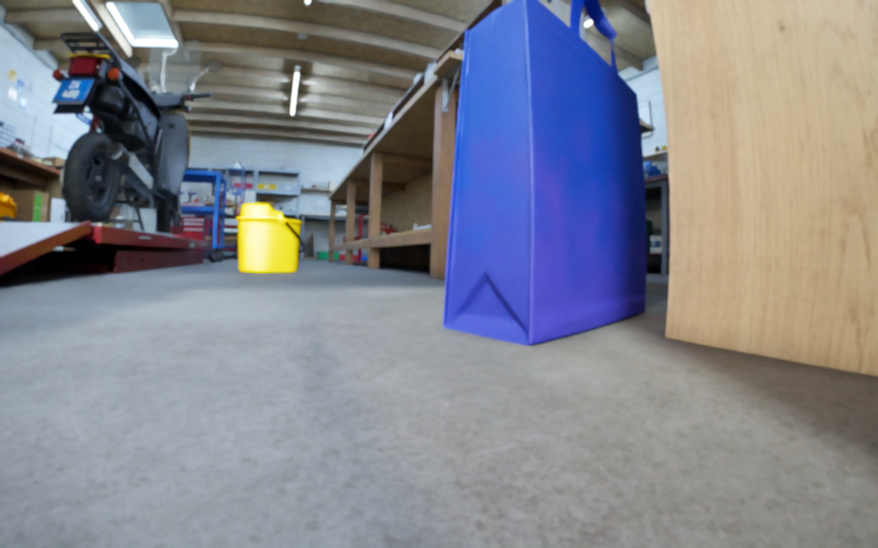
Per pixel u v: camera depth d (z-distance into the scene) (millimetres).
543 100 363
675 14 334
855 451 97
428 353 316
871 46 160
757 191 275
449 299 447
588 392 217
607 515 98
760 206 273
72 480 82
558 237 377
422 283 1216
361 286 1013
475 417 184
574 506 105
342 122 6309
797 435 124
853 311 194
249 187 6482
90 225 837
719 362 261
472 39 436
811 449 110
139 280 853
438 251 1503
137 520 76
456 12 3157
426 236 1624
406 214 3695
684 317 350
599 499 107
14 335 216
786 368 224
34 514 61
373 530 94
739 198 293
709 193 323
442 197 1505
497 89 387
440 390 224
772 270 263
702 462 121
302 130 6639
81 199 1071
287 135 6521
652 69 3543
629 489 111
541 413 187
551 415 184
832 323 209
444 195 1509
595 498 108
